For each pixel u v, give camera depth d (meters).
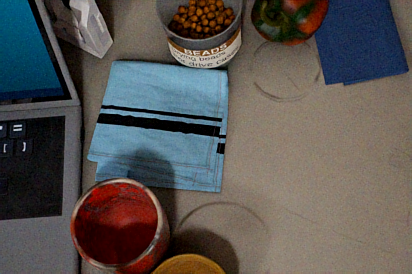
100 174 0.677
